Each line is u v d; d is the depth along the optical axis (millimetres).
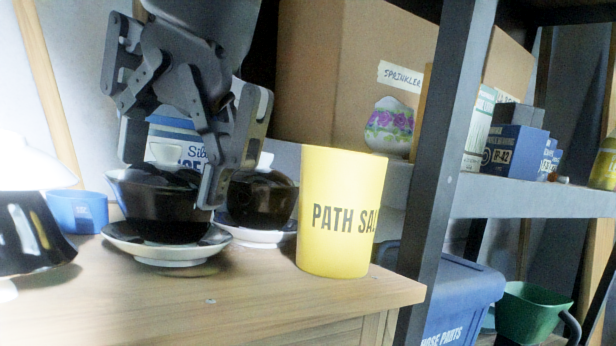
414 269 513
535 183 628
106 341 242
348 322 423
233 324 293
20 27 507
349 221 389
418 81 710
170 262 374
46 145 625
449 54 423
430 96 448
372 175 379
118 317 272
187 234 371
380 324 462
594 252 1321
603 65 1685
